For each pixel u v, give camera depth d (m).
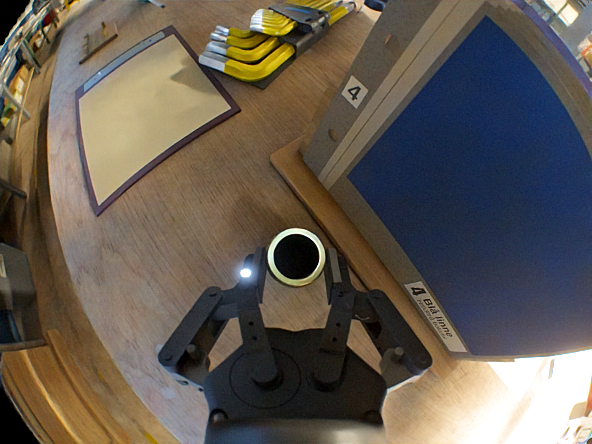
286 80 0.245
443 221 0.129
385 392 0.085
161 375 0.159
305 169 0.209
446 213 0.125
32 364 0.368
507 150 0.080
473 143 0.092
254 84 0.232
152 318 0.171
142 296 0.174
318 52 0.264
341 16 0.277
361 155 0.155
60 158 0.185
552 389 0.197
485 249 0.113
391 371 0.099
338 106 0.145
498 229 0.101
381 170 0.148
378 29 0.093
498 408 0.185
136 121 0.206
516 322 0.109
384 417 0.175
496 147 0.083
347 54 0.270
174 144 0.207
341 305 0.128
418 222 0.146
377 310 0.125
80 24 0.248
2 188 0.550
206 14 0.266
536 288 0.091
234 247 0.198
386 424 0.173
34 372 0.346
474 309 0.138
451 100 0.089
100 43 0.223
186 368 0.091
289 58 0.249
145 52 0.231
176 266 0.186
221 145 0.217
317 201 0.204
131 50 0.230
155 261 0.184
